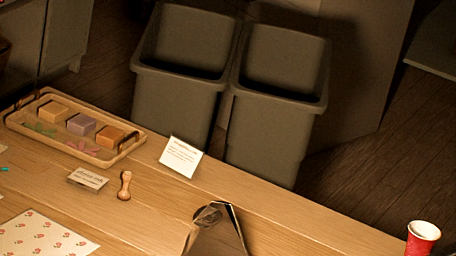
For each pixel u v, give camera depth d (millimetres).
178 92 3457
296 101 3415
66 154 3204
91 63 5389
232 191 3200
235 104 3477
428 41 5743
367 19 4873
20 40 4946
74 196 3036
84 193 3057
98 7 5925
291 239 3055
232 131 3510
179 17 3865
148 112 3503
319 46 3846
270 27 3846
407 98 5694
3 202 2956
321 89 3628
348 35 4829
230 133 3519
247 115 3470
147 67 3423
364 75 5053
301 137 3486
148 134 3379
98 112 3383
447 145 5353
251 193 3210
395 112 5541
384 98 5256
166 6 3843
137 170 3202
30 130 3230
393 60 5162
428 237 3035
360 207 4751
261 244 3009
